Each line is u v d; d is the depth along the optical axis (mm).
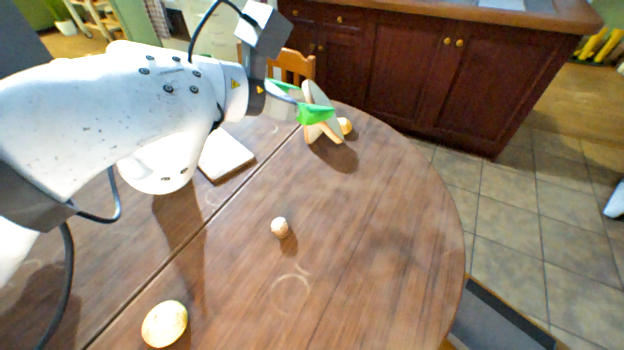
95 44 3518
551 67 1329
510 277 1266
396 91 1811
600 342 1074
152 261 555
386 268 541
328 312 482
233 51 2383
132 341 452
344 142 834
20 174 127
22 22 1444
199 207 655
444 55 1525
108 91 153
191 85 192
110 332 462
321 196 677
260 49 287
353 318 475
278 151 805
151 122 163
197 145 223
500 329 717
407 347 443
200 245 580
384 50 1671
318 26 1778
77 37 3718
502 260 1327
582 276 1267
